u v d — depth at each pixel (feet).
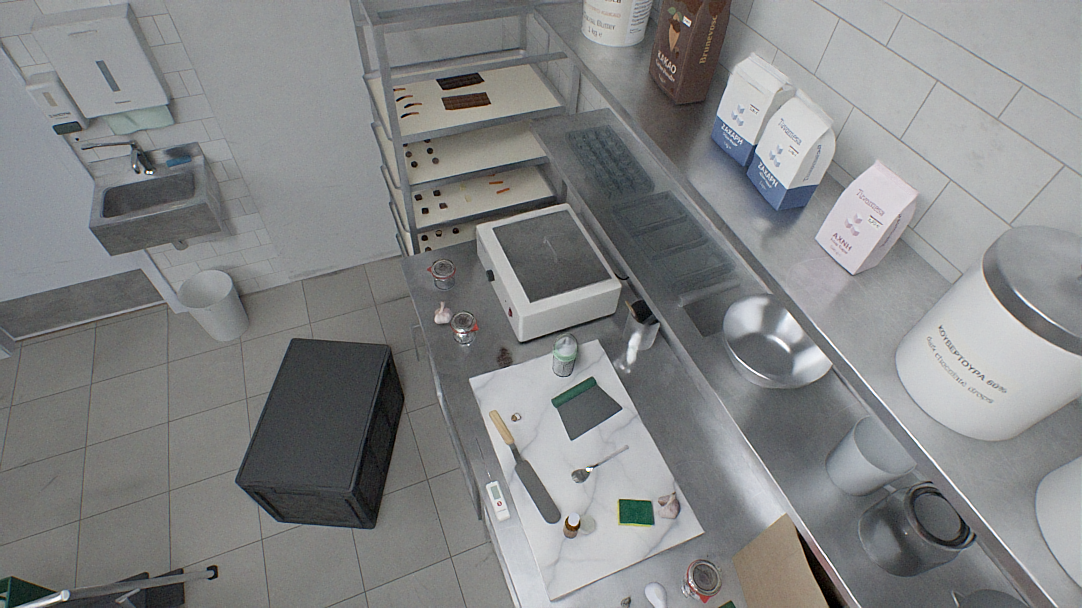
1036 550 1.873
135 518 6.943
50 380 8.097
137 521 6.922
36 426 7.632
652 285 3.962
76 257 7.864
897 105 2.697
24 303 8.050
